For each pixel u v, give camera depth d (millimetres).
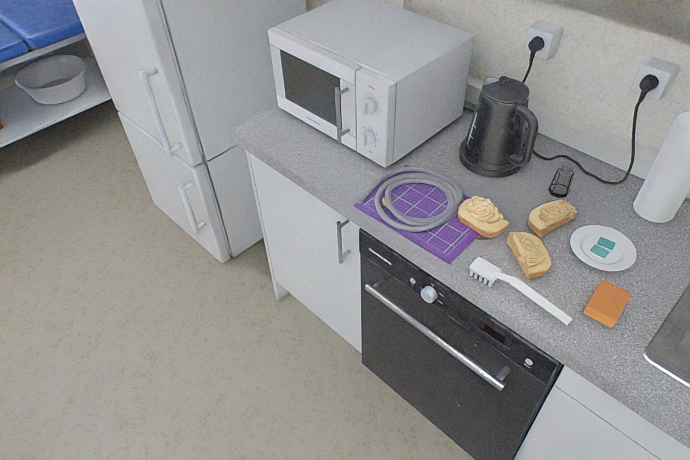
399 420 1888
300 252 1819
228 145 2040
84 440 1874
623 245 1215
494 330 1214
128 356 2108
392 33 1437
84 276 2408
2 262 2485
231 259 2452
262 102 2055
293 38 1439
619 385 988
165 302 2290
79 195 2805
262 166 1669
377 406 1927
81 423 1918
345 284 1697
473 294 1158
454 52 1387
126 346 2140
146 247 2523
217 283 2355
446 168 1448
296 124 1618
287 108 1630
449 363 1460
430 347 1489
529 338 1099
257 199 1840
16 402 1984
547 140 1521
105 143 3126
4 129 2877
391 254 1362
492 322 1204
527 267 1160
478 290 1153
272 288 2325
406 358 1639
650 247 1224
